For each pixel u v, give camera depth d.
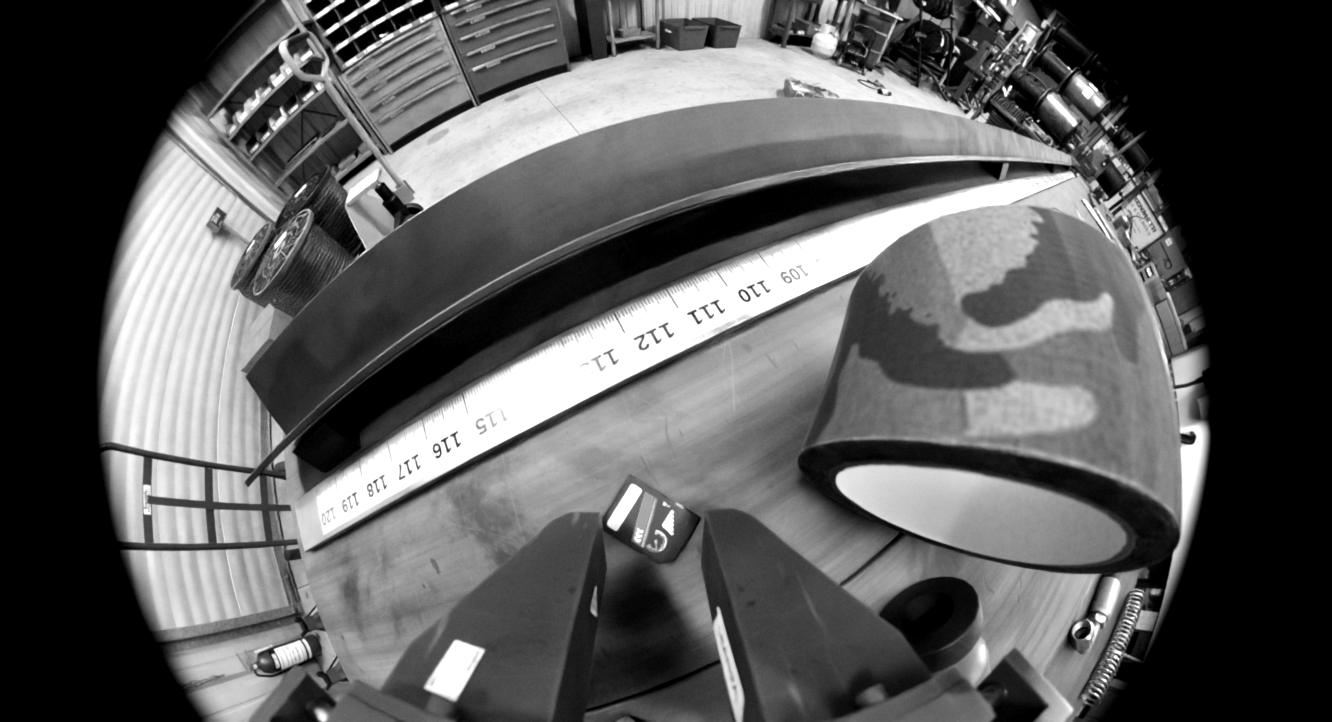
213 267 0.630
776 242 0.137
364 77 0.940
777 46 2.157
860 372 0.059
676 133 0.127
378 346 0.124
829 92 1.529
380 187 0.937
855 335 0.068
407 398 0.125
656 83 1.699
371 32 0.781
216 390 0.665
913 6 1.440
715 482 0.115
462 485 0.115
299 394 0.111
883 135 0.156
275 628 0.563
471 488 0.115
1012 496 0.064
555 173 0.121
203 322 0.582
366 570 0.102
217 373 0.684
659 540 0.107
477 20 1.058
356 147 1.588
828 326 0.131
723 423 0.121
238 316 0.873
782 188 0.156
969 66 1.537
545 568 0.068
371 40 0.825
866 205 0.155
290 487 0.111
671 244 0.144
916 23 1.450
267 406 0.102
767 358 0.127
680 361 0.128
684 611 0.102
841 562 0.104
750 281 0.130
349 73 0.829
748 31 2.142
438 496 0.113
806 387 0.124
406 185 1.051
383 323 0.121
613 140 0.121
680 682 0.093
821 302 0.135
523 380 0.120
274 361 0.097
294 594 0.766
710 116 0.127
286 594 0.715
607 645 0.098
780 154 0.146
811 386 0.124
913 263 0.053
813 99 0.133
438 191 1.414
